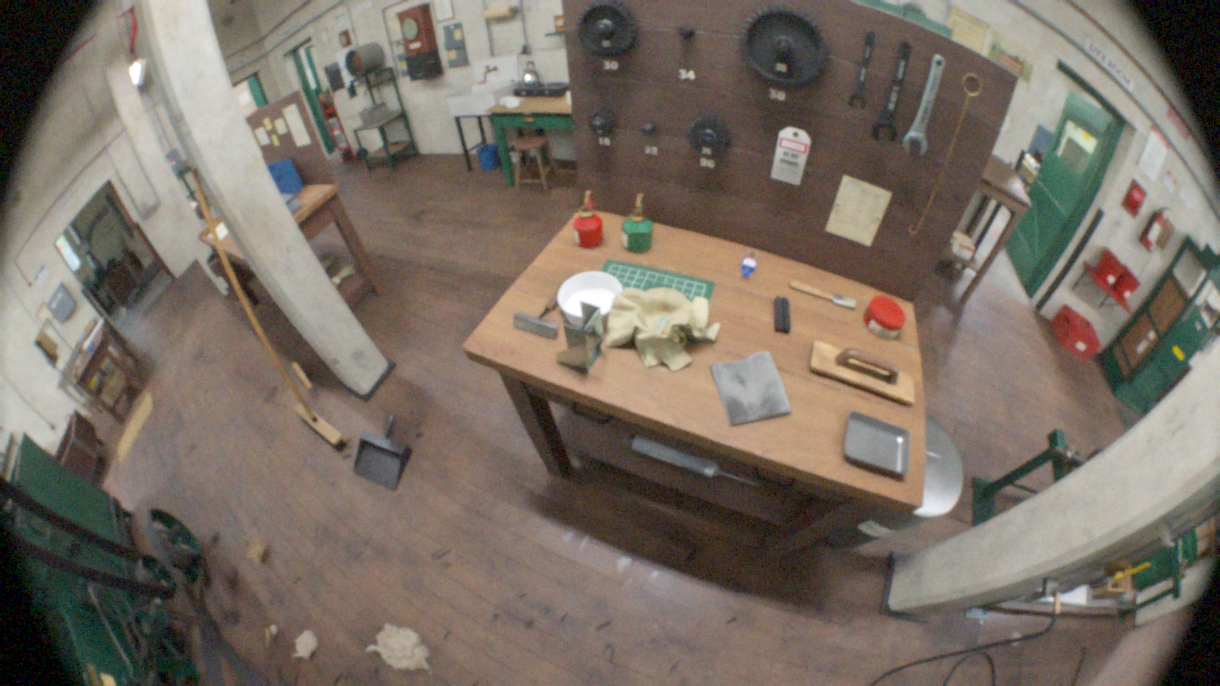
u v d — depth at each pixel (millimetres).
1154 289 896
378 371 1892
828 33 526
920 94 519
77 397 1589
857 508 779
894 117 580
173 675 513
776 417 740
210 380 1987
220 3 1655
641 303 876
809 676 1024
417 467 1619
